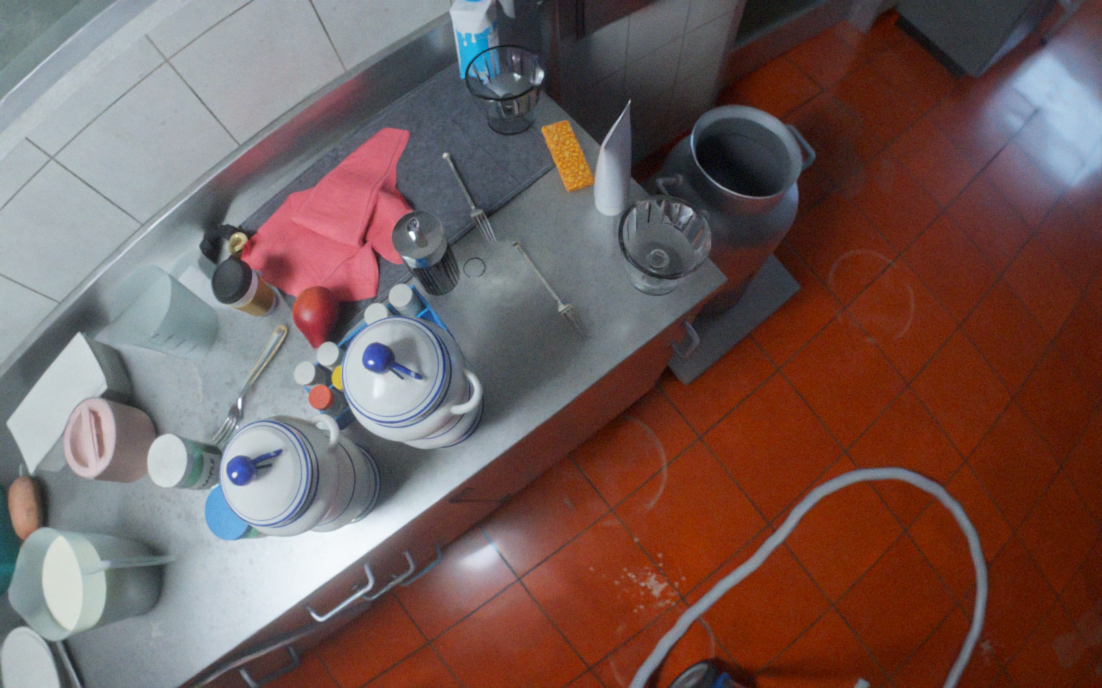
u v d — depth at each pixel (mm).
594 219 783
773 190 1320
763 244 1153
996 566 1403
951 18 1742
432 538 1064
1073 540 1396
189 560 669
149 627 641
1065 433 1501
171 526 683
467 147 822
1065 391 1541
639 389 1254
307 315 687
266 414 725
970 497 1473
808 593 1434
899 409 1566
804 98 1901
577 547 1508
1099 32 2057
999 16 1551
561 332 739
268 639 871
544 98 849
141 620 644
